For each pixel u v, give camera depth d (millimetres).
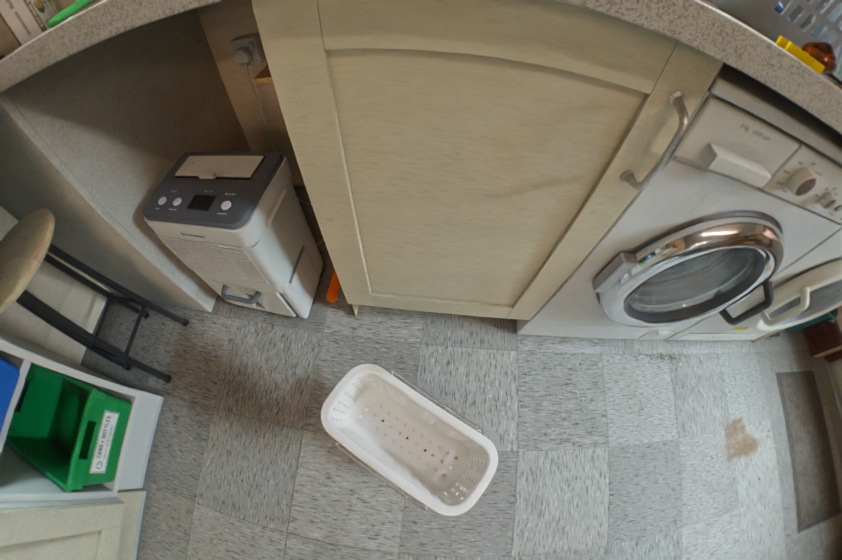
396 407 586
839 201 254
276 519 650
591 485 691
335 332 942
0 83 199
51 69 296
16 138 291
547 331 885
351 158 408
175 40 580
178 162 623
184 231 560
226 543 596
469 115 332
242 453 739
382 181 442
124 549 491
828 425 627
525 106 310
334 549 618
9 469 305
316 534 638
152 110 583
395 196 467
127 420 601
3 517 205
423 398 485
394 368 887
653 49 210
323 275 1045
